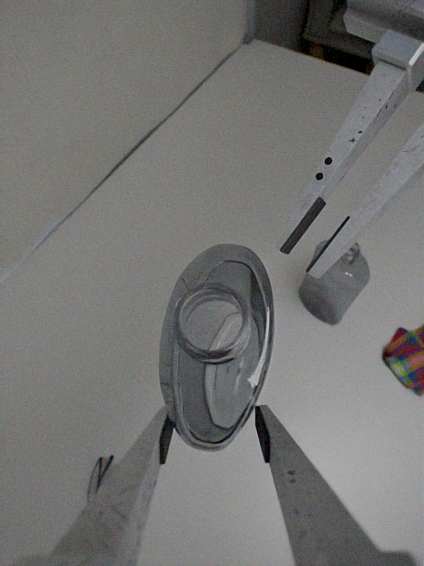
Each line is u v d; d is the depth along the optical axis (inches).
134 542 3.60
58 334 24.98
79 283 26.82
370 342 24.40
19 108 22.00
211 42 35.89
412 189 30.58
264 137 33.76
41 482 20.80
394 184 6.13
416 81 6.49
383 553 2.78
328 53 73.60
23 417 22.47
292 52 39.96
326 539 3.08
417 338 23.90
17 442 21.81
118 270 27.30
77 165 28.18
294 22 62.04
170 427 5.95
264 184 31.07
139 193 30.80
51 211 28.26
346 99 36.12
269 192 30.65
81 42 23.69
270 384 23.20
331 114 35.12
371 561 2.70
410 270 26.94
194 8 31.54
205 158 32.61
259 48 40.40
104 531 3.20
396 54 6.04
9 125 22.05
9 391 23.22
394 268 27.04
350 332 24.75
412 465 20.93
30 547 19.38
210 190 30.84
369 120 6.35
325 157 6.74
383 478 20.65
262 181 31.23
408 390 22.90
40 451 21.56
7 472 21.06
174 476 20.84
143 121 32.78
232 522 19.77
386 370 23.51
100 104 27.54
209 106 35.93
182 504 20.20
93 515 3.42
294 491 3.80
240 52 40.10
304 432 21.84
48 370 23.82
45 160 25.43
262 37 54.71
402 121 34.51
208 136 33.93
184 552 19.18
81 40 23.62
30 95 22.18
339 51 72.87
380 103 6.26
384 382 23.15
